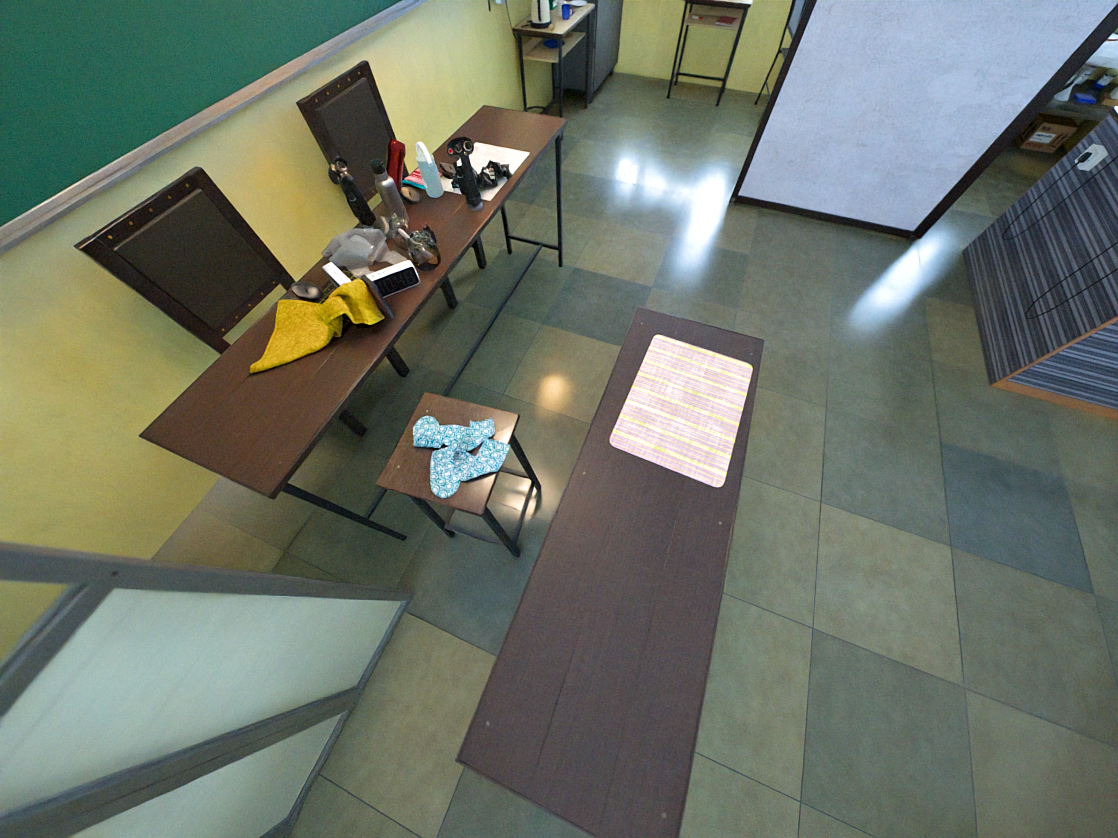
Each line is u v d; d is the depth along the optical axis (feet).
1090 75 10.003
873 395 6.862
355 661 4.461
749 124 11.881
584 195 10.077
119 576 1.820
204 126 4.411
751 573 5.419
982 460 6.208
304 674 3.591
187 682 2.420
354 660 4.431
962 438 6.411
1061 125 10.364
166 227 4.236
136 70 3.897
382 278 3.968
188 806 2.743
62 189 3.697
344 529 5.817
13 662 1.568
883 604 5.191
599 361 7.335
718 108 12.441
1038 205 7.122
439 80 7.947
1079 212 6.277
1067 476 6.046
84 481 4.624
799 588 5.311
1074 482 5.994
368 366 3.701
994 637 4.968
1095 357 5.805
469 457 3.522
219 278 4.905
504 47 9.613
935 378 7.026
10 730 1.640
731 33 12.013
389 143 4.532
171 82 4.175
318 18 5.354
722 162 10.794
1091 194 6.167
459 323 7.879
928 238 9.026
